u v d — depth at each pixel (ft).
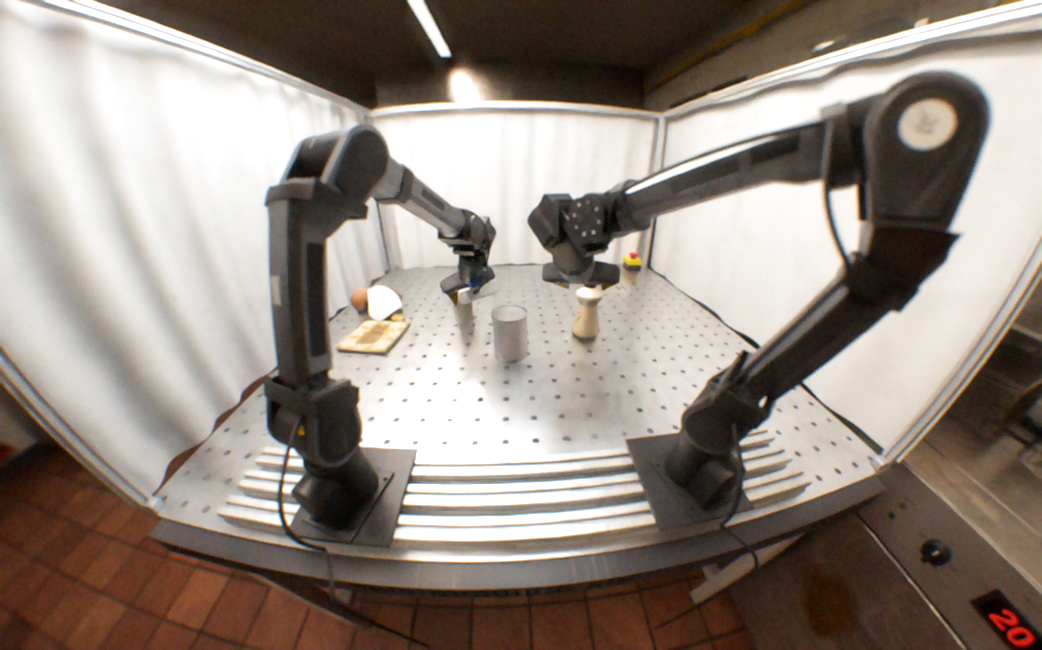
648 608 2.467
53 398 0.540
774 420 1.453
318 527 0.826
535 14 5.142
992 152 0.599
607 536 0.944
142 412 0.920
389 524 0.891
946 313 0.871
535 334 2.408
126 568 1.927
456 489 1.064
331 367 0.810
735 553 0.921
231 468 1.084
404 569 0.845
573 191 3.828
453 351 2.159
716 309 2.827
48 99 0.446
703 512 0.913
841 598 1.206
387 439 1.384
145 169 0.902
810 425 1.383
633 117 3.377
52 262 0.559
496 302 3.004
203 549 0.741
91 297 0.700
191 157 1.122
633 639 2.207
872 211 0.390
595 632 2.300
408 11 4.692
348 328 2.458
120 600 1.624
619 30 5.640
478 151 3.513
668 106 7.080
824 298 0.507
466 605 2.535
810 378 1.682
